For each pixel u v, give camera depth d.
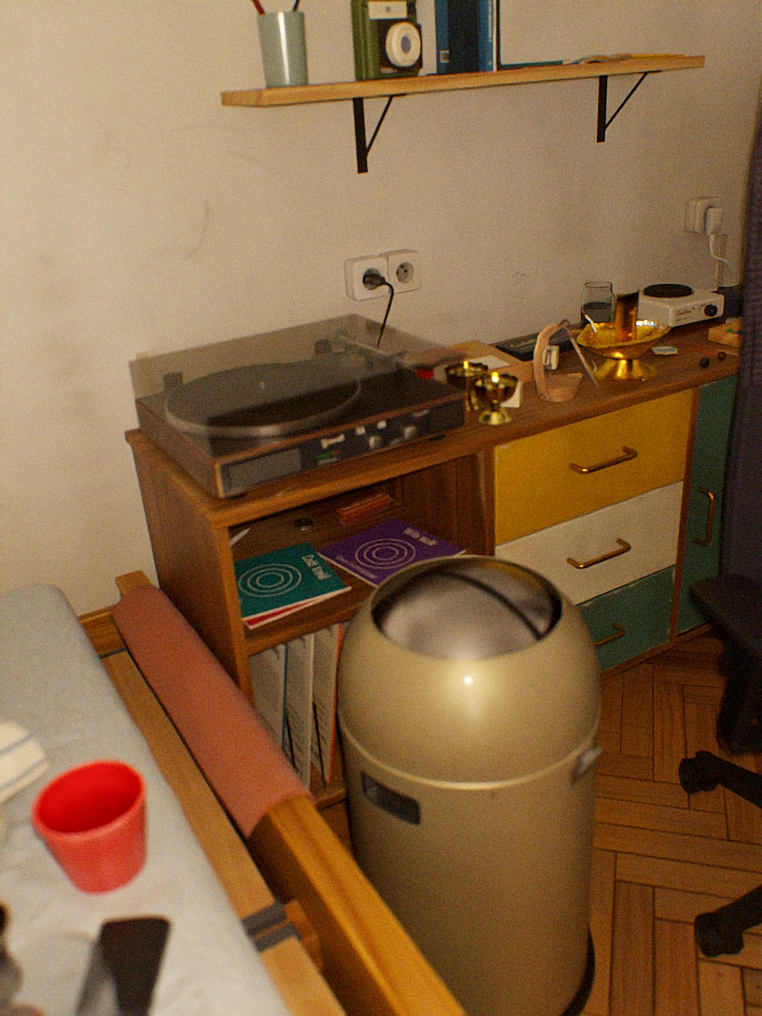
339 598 1.451
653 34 1.842
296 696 1.522
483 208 1.786
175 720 1.310
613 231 1.973
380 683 1.092
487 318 1.886
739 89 2.010
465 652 1.070
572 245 1.930
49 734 1.145
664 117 1.932
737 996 1.353
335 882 1.001
